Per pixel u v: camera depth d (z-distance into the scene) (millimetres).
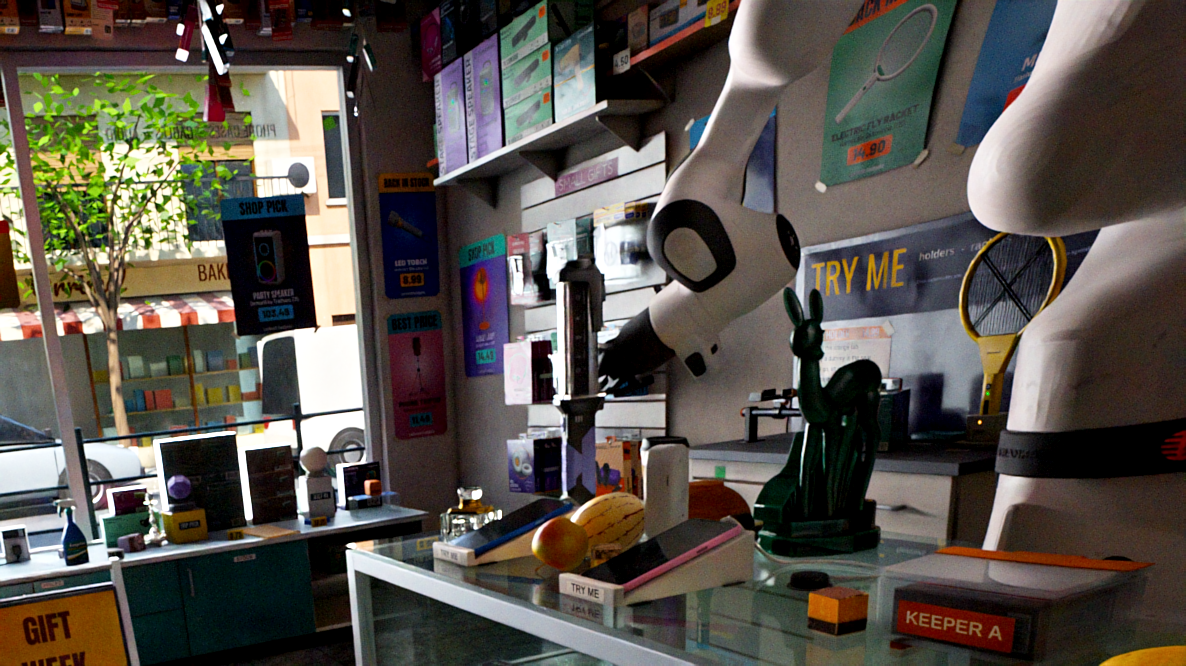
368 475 4711
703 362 1217
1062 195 667
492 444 4641
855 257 2631
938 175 2410
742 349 3097
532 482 4110
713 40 2924
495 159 3809
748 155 1138
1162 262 721
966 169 2353
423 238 4627
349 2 3864
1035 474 756
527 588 4290
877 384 998
